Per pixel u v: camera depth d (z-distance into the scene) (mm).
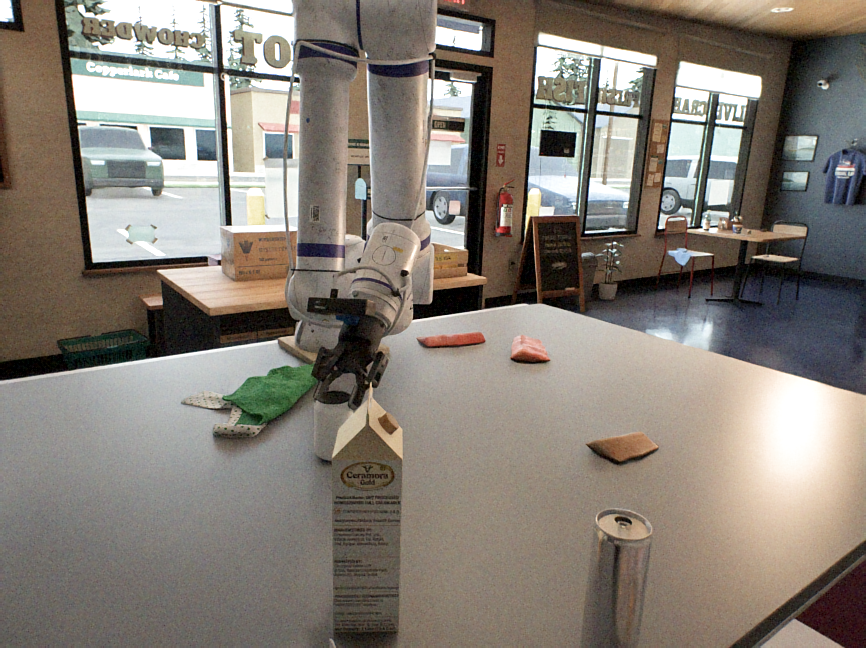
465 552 821
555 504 944
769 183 8427
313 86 1205
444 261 2726
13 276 3647
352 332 1076
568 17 5678
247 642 659
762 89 7841
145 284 4079
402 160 1355
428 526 876
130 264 3993
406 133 1322
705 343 5001
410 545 832
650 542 607
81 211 3768
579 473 1041
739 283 6431
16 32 3406
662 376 1536
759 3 5805
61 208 3710
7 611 692
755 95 7744
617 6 5929
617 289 7022
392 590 668
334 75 1210
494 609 720
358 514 642
